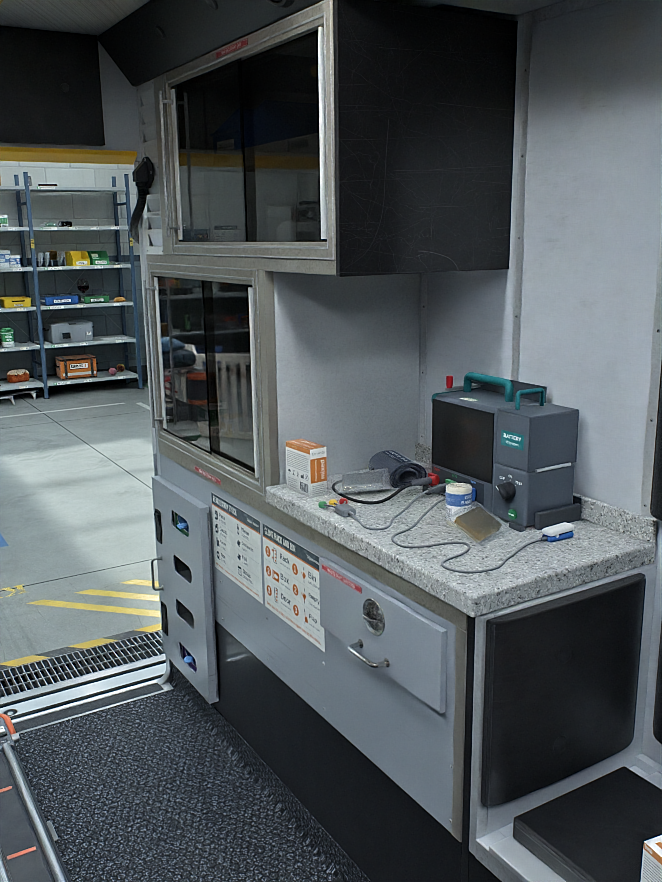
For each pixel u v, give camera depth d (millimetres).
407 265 1673
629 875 1303
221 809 2173
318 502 1842
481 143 1707
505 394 1745
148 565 3791
